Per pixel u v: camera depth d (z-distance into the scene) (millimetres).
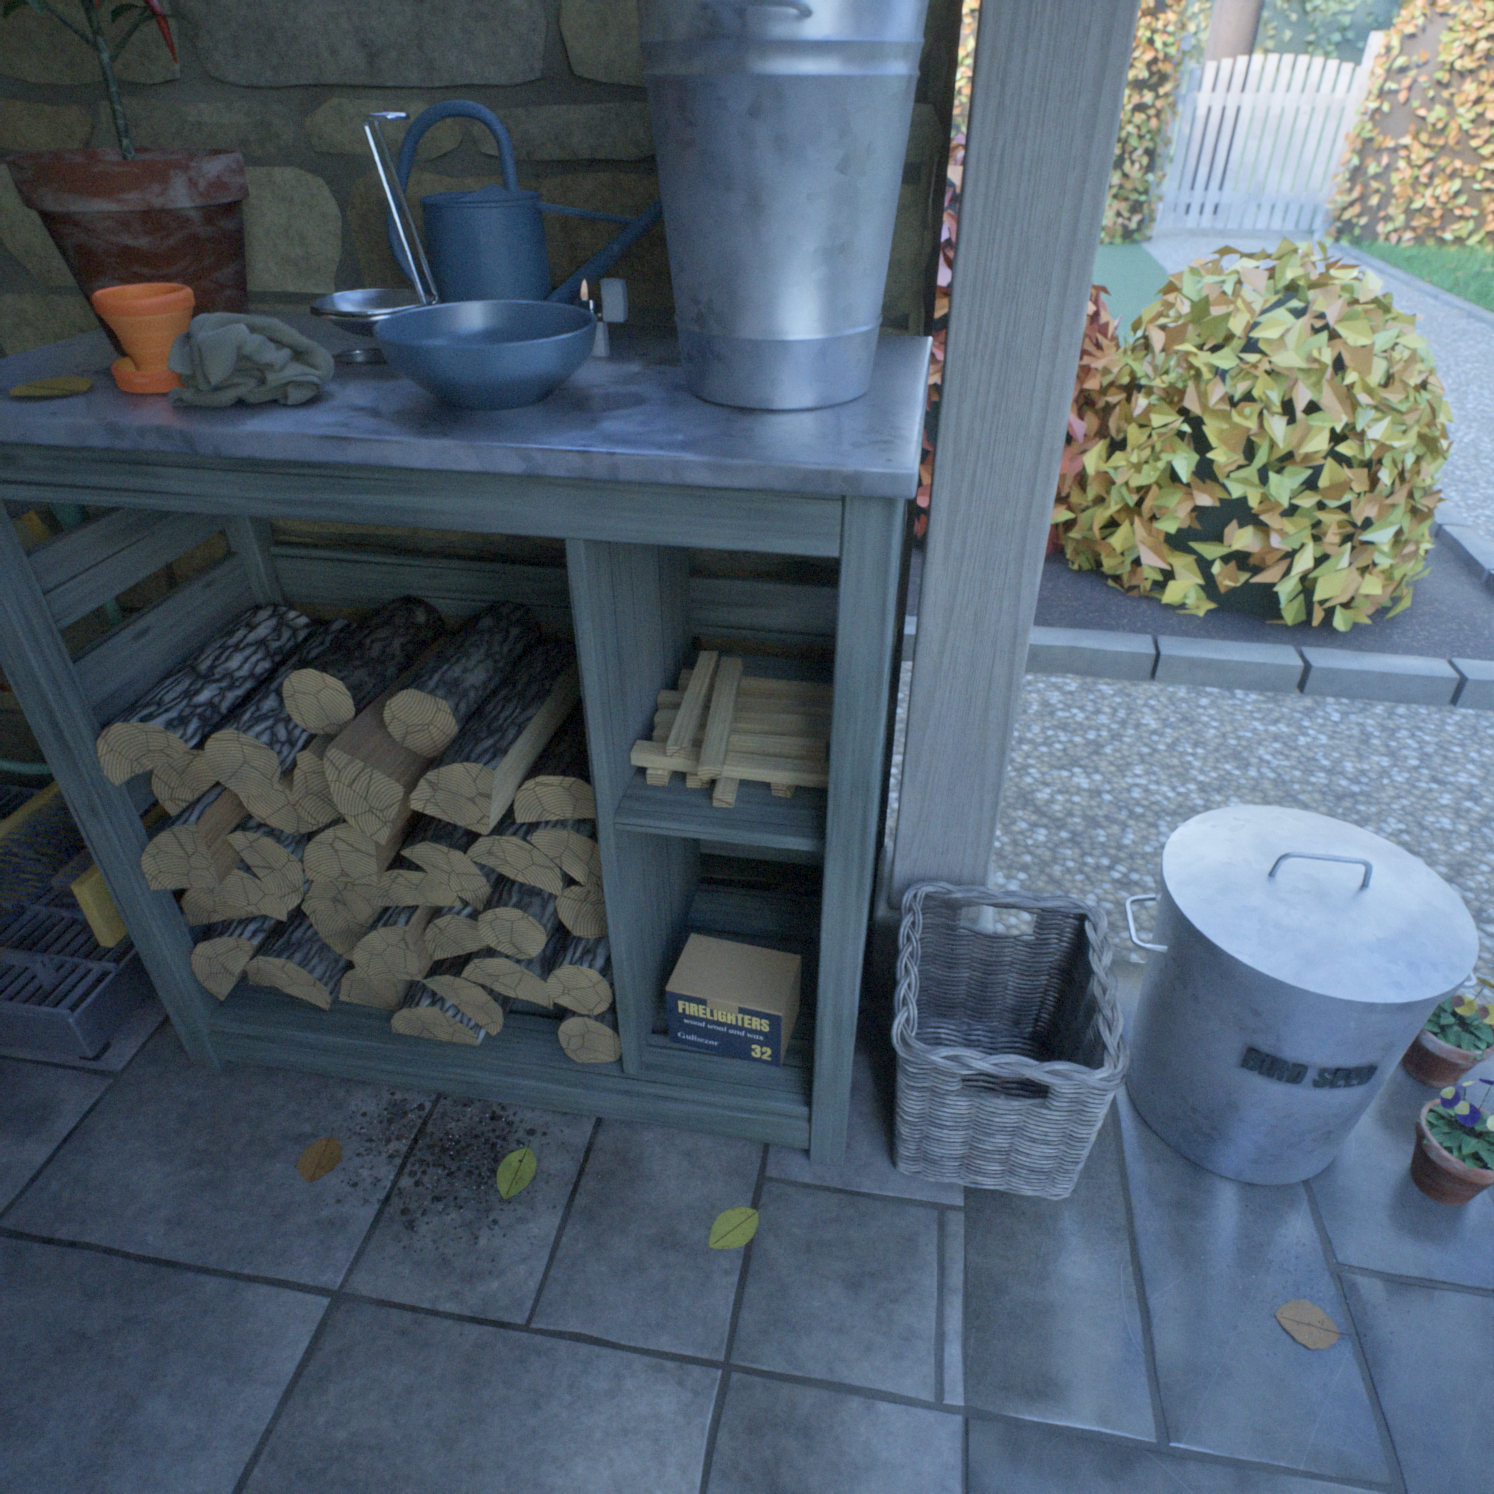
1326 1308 1118
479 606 1369
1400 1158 1271
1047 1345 1085
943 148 1022
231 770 1117
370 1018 1342
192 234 948
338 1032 1322
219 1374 1060
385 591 1381
